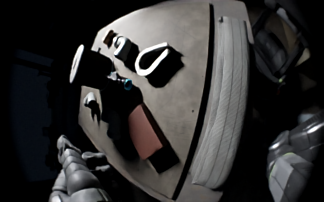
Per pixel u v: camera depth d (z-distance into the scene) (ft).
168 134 0.765
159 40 0.888
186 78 0.745
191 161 0.689
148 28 0.976
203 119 0.690
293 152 0.187
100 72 1.003
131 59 1.021
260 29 1.004
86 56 0.803
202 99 0.694
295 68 1.074
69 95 9.519
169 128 0.766
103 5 8.969
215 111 0.557
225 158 0.429
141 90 0.913
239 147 0.545
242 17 0.562
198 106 0.690
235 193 1.758
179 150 0.714
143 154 0.748
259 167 1.586
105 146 1.117
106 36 1.233
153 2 3.946
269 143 0.469
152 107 0.847
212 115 0.563
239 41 0.440
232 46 0.464
